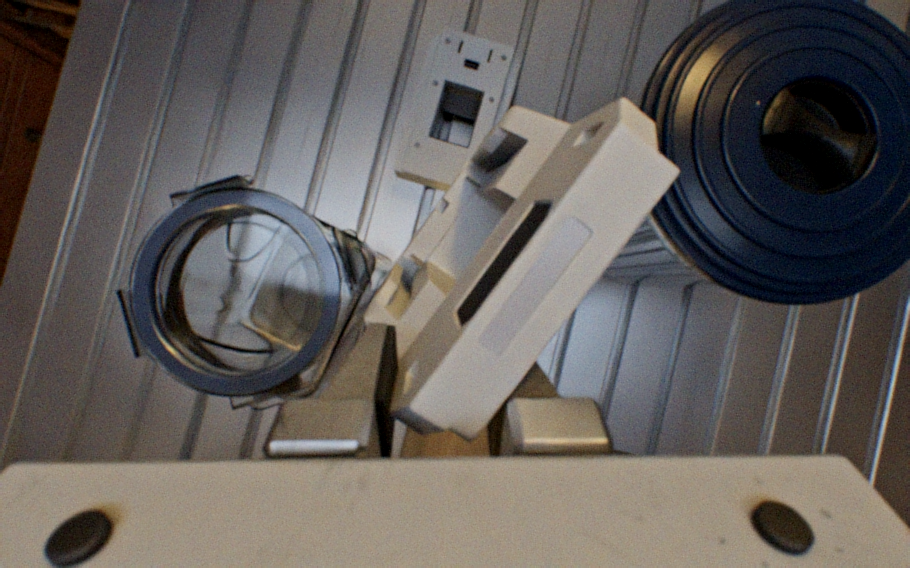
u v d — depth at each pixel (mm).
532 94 402
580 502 57
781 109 205
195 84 395
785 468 62
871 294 404
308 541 52
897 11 412
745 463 62
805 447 399
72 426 387
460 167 369
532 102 402
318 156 397
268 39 398
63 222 389
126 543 51
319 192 396
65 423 384
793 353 401
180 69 395
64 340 386
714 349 399
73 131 392
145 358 388
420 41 401
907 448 401
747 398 399
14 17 990
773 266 211
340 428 73
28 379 390
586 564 51
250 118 395
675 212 213
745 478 60
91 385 398
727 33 214
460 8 403
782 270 211
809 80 211
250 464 60
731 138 206
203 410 399
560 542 53
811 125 204
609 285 399
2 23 873
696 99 211
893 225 209
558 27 404
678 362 398
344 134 397
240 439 387
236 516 54
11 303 386
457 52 372
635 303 399
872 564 51
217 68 396
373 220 395
